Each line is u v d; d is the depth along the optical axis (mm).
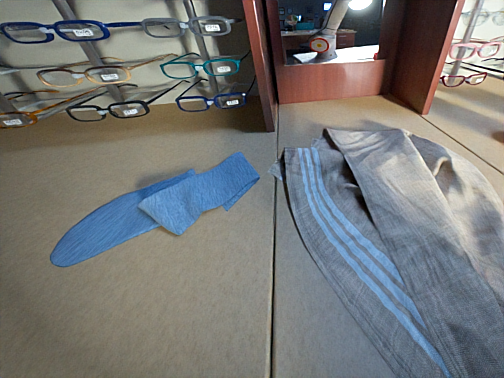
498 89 493
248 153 288
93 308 136
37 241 180
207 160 276
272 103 348
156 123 381
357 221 187
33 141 335
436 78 342
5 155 301
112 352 118
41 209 211
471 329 117
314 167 239
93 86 426
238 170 247
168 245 173
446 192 211
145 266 159
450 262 150
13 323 131
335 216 192
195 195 209
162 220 186
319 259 159
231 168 252
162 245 173
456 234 166
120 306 137
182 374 110
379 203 195
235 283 147
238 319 129
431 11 329
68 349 119
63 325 129
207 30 261
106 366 113
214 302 137
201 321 129
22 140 339
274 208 206
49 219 200
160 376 109
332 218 191
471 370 105
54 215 204
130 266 159
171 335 123
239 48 439
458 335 117
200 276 151
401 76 434
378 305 133
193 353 117
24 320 132
